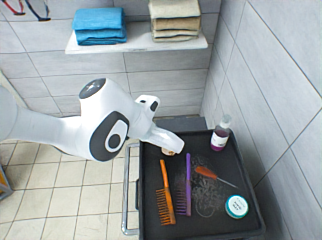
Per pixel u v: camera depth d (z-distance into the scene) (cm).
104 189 150.9
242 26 93.9
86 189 150.8
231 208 60.4
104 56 139.8
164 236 58.2
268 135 77.9
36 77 148.1
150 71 152.2
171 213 61.1
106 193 149.1
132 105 49.7
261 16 77.1
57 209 141.8
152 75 155.2
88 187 151.8
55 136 47.1
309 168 57.1
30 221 136.9
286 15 62.7
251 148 92.6
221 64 125.4
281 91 68.2
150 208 62.9
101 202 145.1
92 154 42.4
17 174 157.5
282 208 71.1
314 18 52.2
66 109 175.9
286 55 64.2
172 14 98.4
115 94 45.5
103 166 162.1
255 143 88.6
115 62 144.0
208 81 156.7
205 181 68.2
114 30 104.2
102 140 42.1
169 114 192.0
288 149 66.3
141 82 159.5
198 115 194.7
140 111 52.0
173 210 62.6
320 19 50.4
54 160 165.3
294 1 58.8
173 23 102.0
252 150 91.8
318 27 51.1
